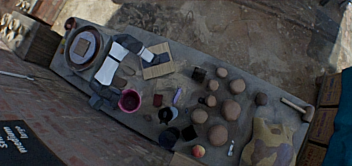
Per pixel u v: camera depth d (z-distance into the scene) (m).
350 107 0.909
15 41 1.145
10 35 1.203
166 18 1.943
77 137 0.592
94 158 0.518
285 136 0.777
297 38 1.668
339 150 0.862
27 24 1.184
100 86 0.600
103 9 2.125
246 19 1.799
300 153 1.343
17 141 0.323
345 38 1.547
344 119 0.928
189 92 1.002
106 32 1.339
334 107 1.186
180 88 0.972
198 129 0.963
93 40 1.158
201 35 1.851
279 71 1.659
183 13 1.924
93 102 0.644
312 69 1.591
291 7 1.731
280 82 1.641
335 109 1.102
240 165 0.874
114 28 2.035
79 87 1.305
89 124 0.785
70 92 1.128
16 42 1.144
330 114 1.151
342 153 0.818
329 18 1.618
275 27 1.732
